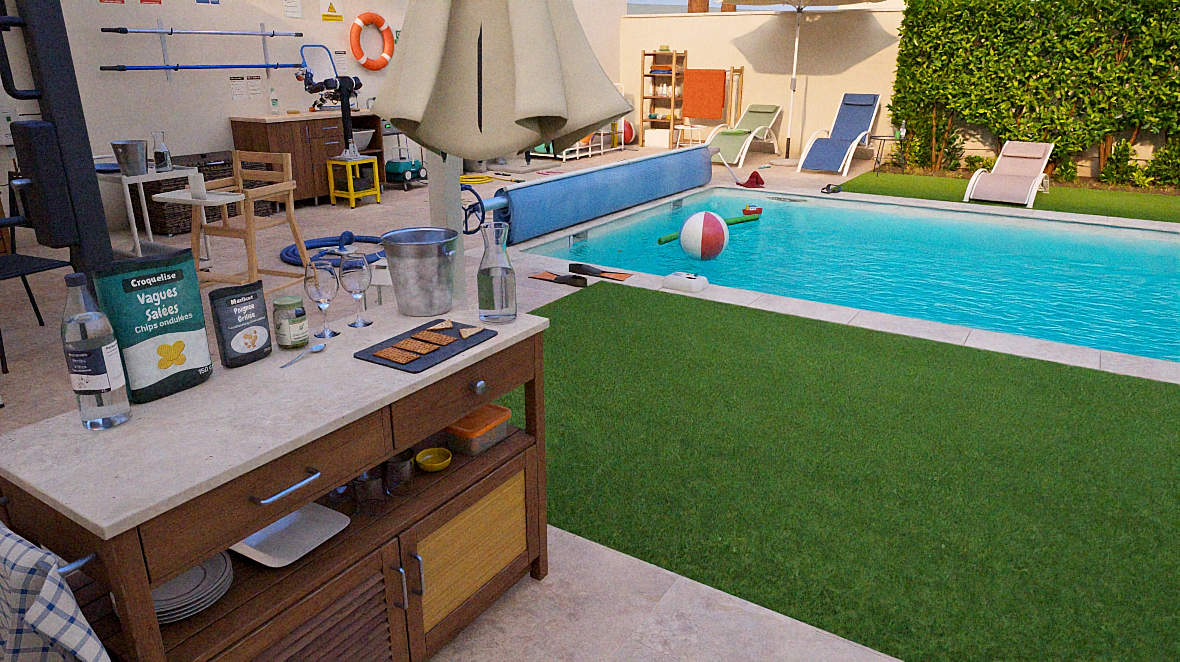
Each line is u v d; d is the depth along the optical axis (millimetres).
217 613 1432
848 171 10091
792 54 11366
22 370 3735
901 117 10119
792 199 8638
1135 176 8965
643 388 3583
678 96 12333
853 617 2125
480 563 1989
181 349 1555
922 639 2052
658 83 12643
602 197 7041
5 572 1214
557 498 2697
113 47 6363
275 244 6191
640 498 2698
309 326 4343
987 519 2567
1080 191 8674
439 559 1842
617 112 3002
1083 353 3980
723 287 5085
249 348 1708
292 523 1697
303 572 1546
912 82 10001
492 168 10044
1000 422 3232
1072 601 2183
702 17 11940
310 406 1515
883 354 3967
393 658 1757
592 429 3170
